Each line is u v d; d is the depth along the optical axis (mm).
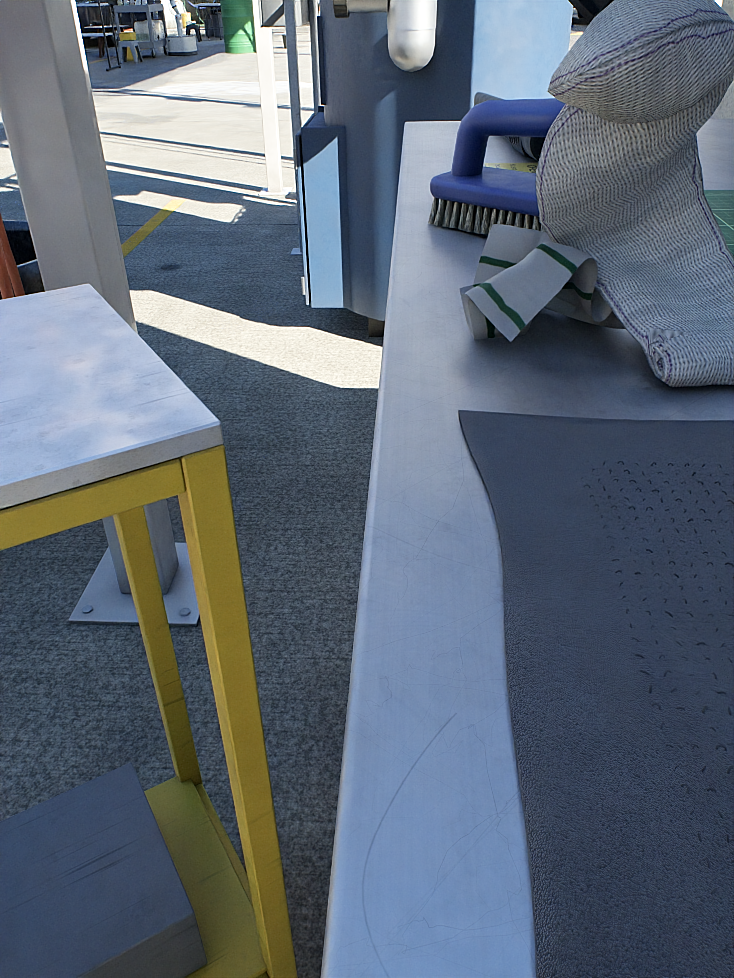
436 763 194
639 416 345
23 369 514
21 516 412
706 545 262
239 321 2907
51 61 1063
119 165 5493
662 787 184
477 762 194
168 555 1595
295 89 3247
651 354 368
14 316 598
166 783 977
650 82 303
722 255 397
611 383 373
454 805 184
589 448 316
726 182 728
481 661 223
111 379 498
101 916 738
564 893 162
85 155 1162
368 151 2349
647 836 173
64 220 1182
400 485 301
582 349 407
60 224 1186
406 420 345
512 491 290
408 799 186
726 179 739
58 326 578
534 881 165
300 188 2488
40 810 834
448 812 183
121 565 1554
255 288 3217
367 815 182
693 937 155
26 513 413
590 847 171
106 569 1666
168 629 851
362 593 250
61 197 1164
